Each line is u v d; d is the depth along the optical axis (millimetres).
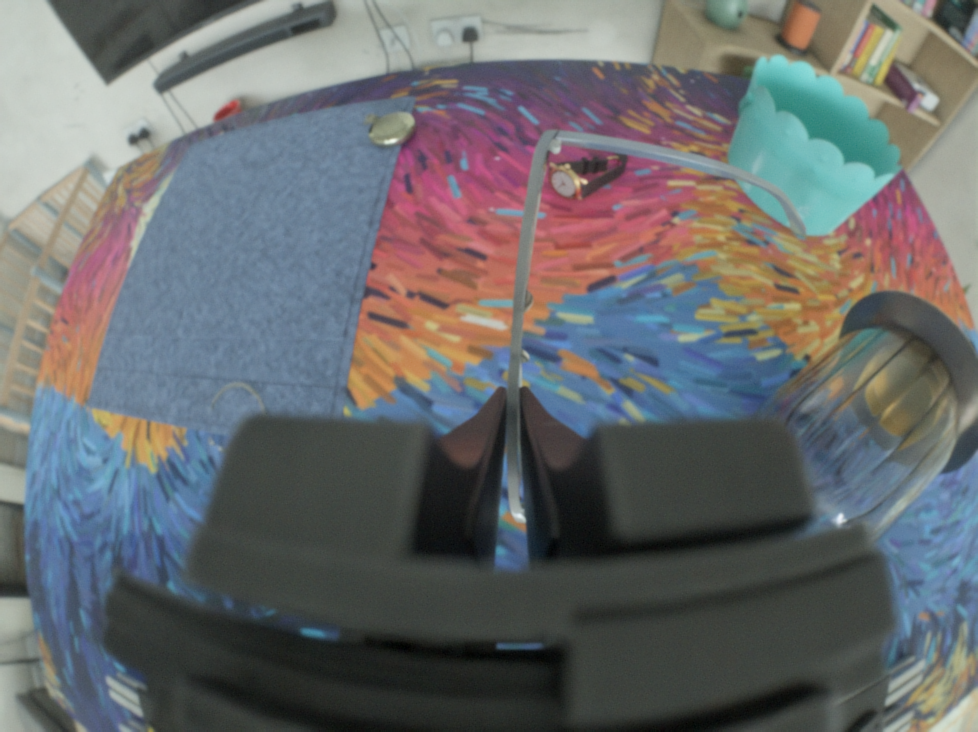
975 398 141
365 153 413
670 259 351
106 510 295
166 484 305
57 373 358
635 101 430
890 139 931
